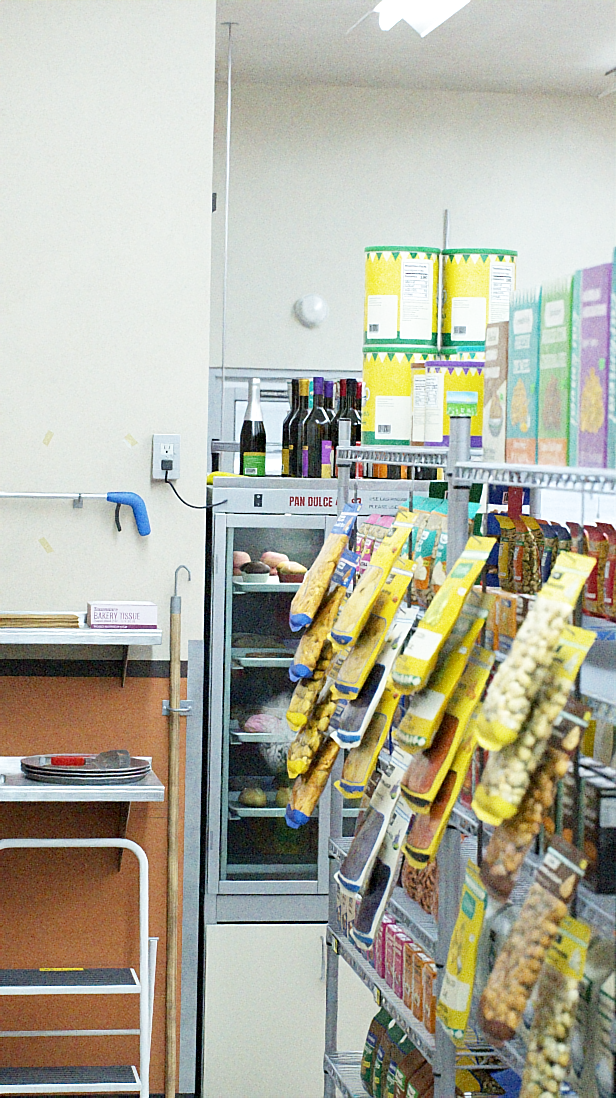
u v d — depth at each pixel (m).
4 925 6.954
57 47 6.875
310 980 7.081
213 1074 7.054
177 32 6.919
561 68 11.421
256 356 12.138
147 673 6.977
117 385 6.936
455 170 12.237
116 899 6.994
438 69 11.528
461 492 4.524
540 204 12.303
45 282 6.897
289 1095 7.086
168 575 6.977
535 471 3.937
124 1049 7.015
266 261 12.126
